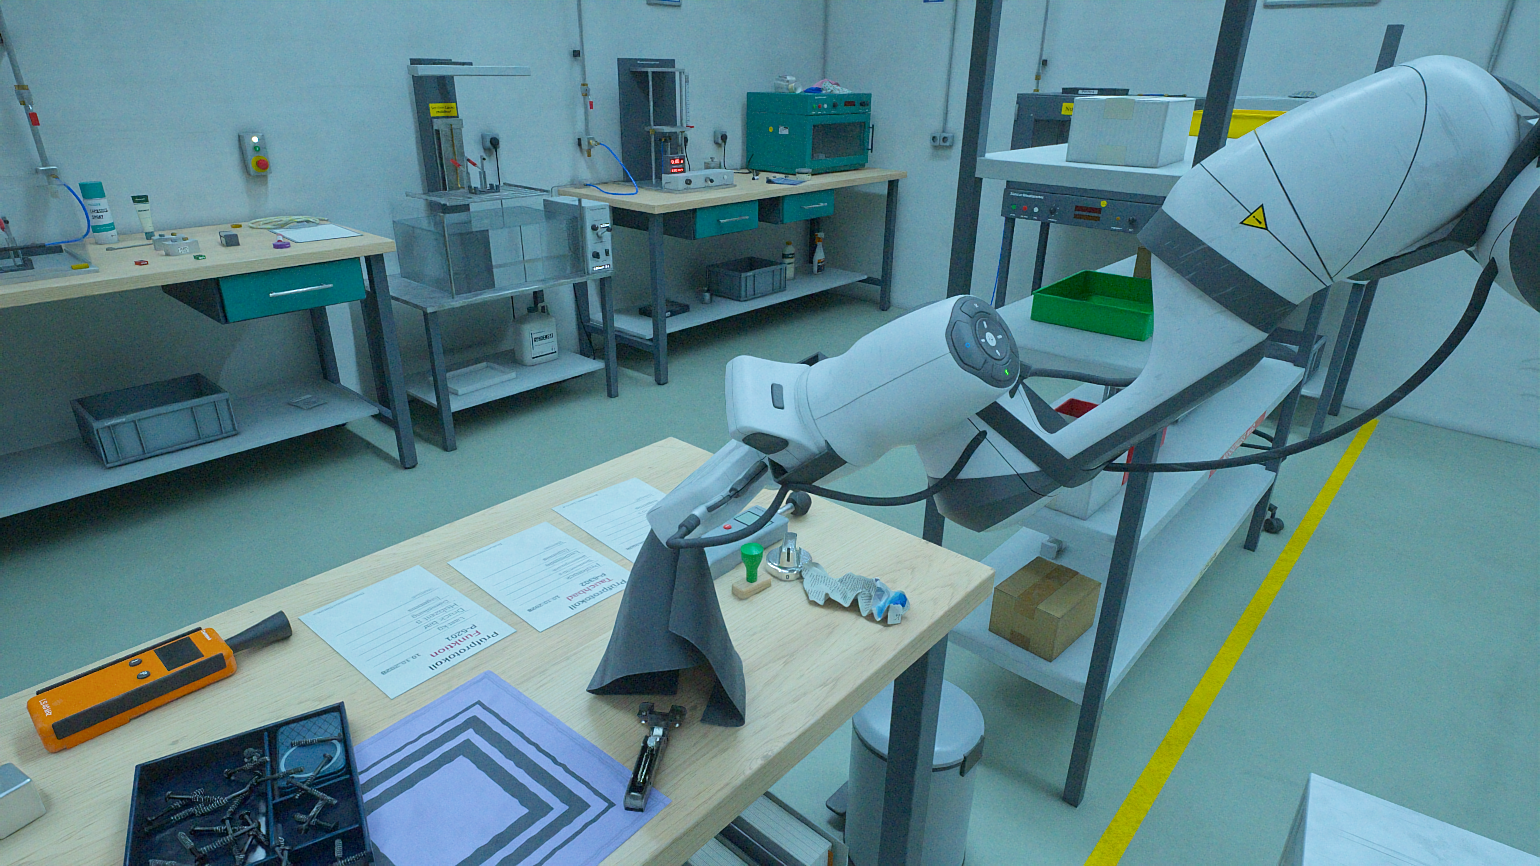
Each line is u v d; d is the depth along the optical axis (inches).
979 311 22.60
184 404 115.50
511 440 143.01
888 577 42.13
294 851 26.09
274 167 131.65
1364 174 18.71
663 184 165.94
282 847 25.72
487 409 155.60
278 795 28.55
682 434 146.47
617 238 185.28
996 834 70.81
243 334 134.83
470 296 134.47
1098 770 77.48
